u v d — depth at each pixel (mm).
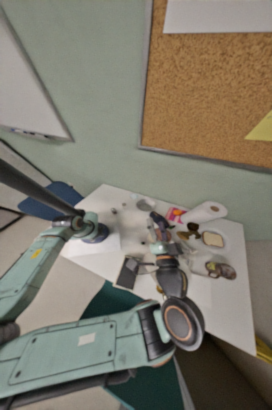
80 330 121
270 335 504
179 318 114
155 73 245
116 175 711
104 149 536
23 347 108
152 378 307
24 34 274
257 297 619
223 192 498
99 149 549
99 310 466
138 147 435
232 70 205
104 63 267
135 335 120
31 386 90
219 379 437
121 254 535
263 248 726
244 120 259
